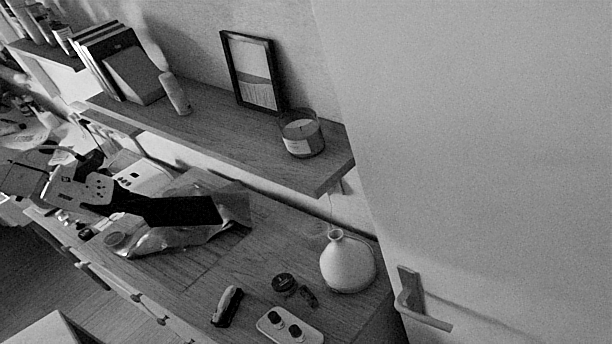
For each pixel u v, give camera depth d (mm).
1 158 744
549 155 525
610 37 397
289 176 882
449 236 747
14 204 1666
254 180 1463
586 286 661
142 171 1595
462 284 840
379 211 803
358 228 1328
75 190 813
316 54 898
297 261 1242
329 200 1240
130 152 1828
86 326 2007
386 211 791
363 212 1246
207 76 1164
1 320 2042
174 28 1087
